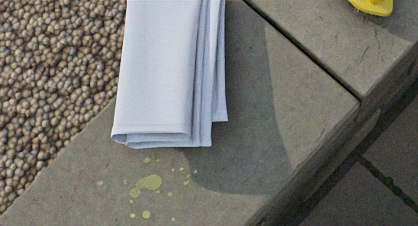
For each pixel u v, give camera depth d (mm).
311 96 927
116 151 888
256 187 901
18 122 1327
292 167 910
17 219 861
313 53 938
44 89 1343
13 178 1311
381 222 1479
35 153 1323
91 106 1348
